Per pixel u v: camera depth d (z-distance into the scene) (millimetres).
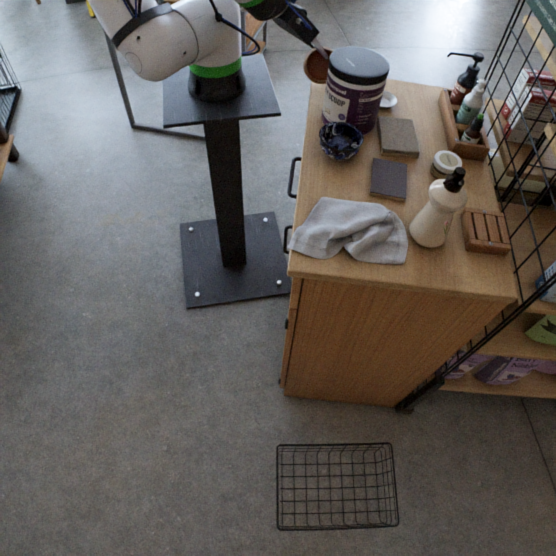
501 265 753
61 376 1468
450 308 793
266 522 1247
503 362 1147
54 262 1727
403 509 1276
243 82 1033
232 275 1710
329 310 859
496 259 760
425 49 2773
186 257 1748
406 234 782
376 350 1013
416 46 2788
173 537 1210
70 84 2422
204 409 1433
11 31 2831
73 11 2983
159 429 1389
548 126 732
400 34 2872
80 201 1911
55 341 1539
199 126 2213
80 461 1315
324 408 1450
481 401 1474
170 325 1596
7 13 3009
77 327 1574
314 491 1303
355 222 751
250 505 1273
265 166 2064
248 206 1922
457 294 730
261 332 1596
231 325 1606
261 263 1745
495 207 830
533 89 839
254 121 2248
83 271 1709
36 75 2484
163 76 822
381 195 823
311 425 1417
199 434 1387
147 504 1258
